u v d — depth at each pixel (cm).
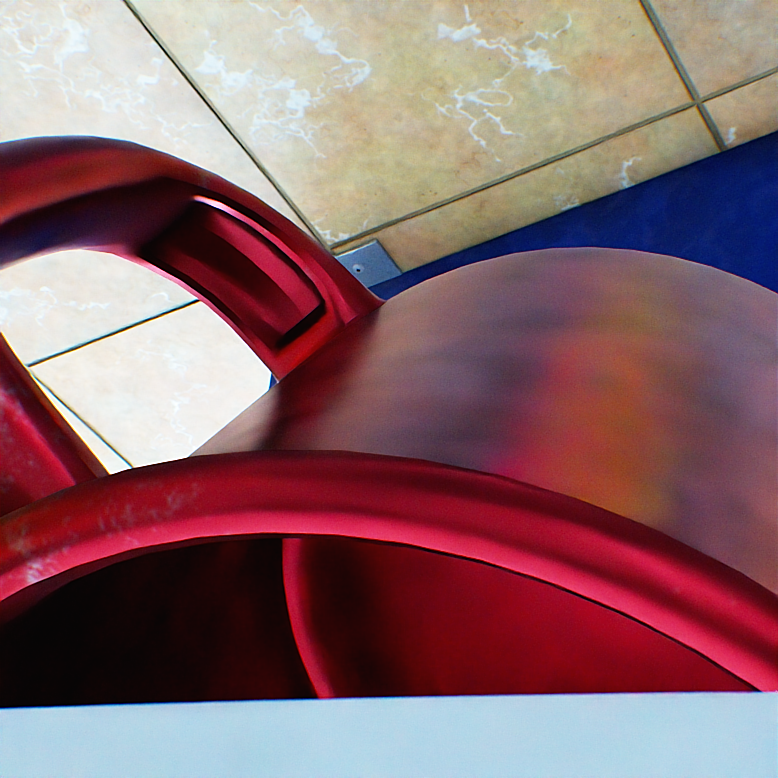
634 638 16.9
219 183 14.8
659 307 13.6
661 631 8.4
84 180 13.2
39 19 122.8
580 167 130.2
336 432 10.8
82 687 14.0
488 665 17.5
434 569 17.3
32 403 10.8
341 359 13.2
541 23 120.1
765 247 118.9
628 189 131.0
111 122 129.7
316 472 8.7
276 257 15.6
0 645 11.2
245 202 15.0
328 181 132.9
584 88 124.3
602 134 127.5
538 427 10.7
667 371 12.2
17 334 149.3
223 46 123.4
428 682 17.8
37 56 125.4
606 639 17.0
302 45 122.9
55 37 123.9
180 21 122.0
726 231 122.1
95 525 9.1
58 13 122.2
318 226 136.7
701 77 122.9
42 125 130.4
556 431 10.6
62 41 124.1
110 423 158.2
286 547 18.0
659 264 14.9
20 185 12.4
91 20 122.5
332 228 136.8
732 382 12.4
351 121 128.0
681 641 8.3
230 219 15.3
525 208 133.8
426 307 14.1
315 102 126.9
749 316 14.0
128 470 9.2
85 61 125.4
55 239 13.5
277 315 15.9
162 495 9.0
